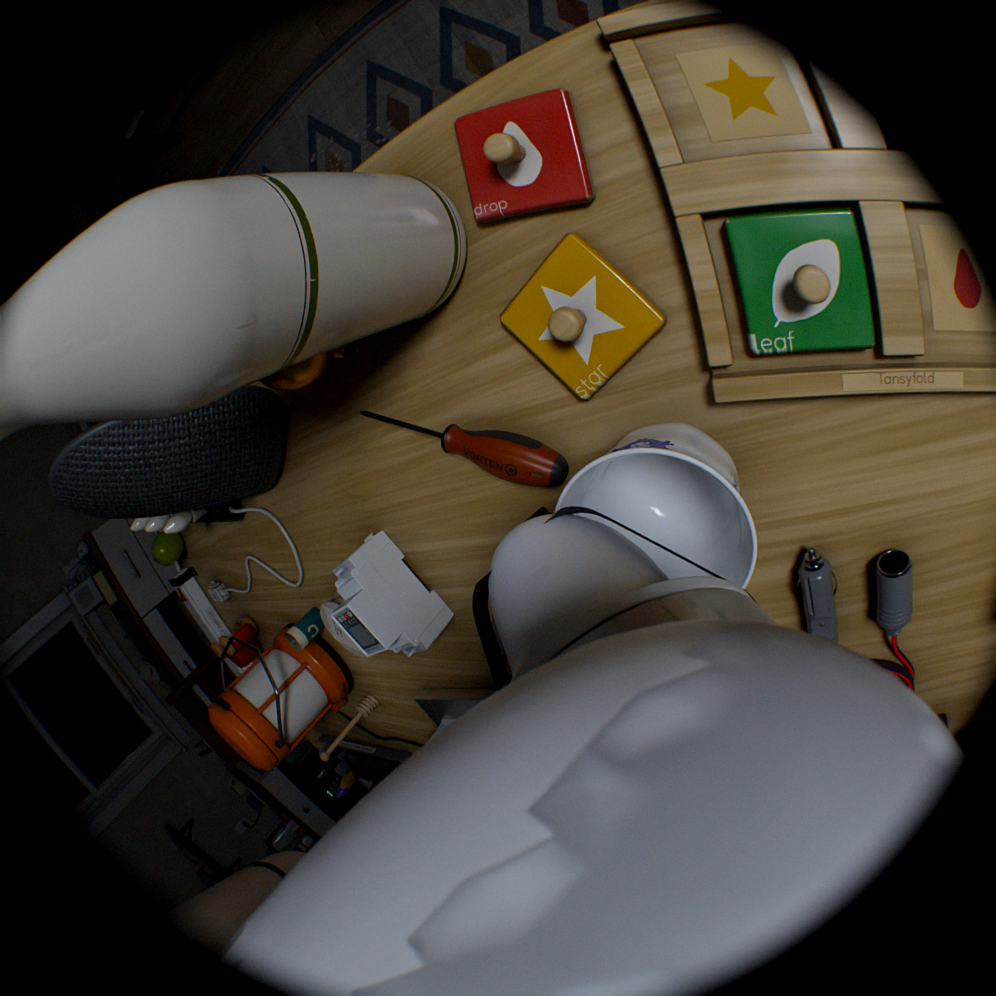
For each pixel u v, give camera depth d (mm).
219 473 347
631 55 133
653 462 237
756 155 137
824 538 219
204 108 1024
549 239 215
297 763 2234
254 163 1072
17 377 77
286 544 473
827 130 119
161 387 119
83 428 1557
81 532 1703
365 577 351
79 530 1695
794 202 141
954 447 156
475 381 277
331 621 456
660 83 143
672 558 228
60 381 90
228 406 326
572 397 254
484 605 146
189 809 1778
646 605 92
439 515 344
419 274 204
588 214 200
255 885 195
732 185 150
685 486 235
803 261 151
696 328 205
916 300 130
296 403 359
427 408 302
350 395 328
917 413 163
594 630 92
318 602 501
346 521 400
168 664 1513
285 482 419
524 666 99
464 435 279
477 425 291
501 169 195
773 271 161
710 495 228
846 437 190
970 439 149
